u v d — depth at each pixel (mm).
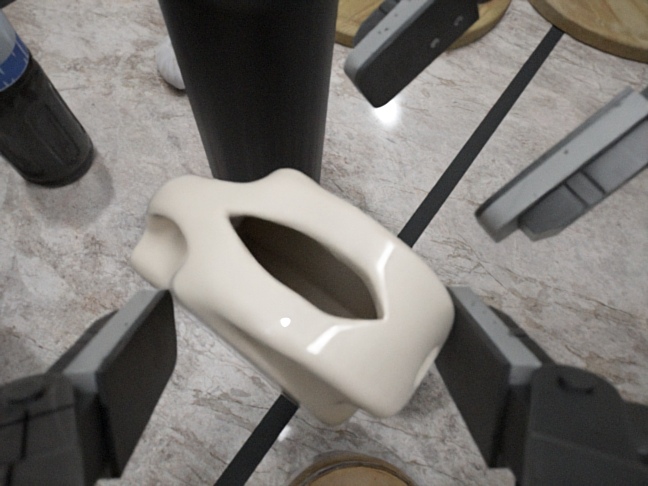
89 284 333
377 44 108
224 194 102
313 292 165
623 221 386
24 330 316
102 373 70
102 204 362
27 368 305
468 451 299
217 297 88
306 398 99
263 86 216
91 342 79
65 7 457
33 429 56
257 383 310
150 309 92
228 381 309
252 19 181
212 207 100
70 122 337
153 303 95
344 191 382
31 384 63
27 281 331
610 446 54
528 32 484
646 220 388
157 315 96
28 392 61
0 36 260
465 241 368
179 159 386
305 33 199
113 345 78
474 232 372
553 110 437
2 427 57
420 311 87
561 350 333
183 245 133
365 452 295
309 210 95
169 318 105
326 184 384
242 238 171
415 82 442
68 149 344
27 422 57
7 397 60
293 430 298
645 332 343
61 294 328
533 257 365
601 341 338
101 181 372
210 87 222
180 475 283
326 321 83
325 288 163
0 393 63
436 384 317
